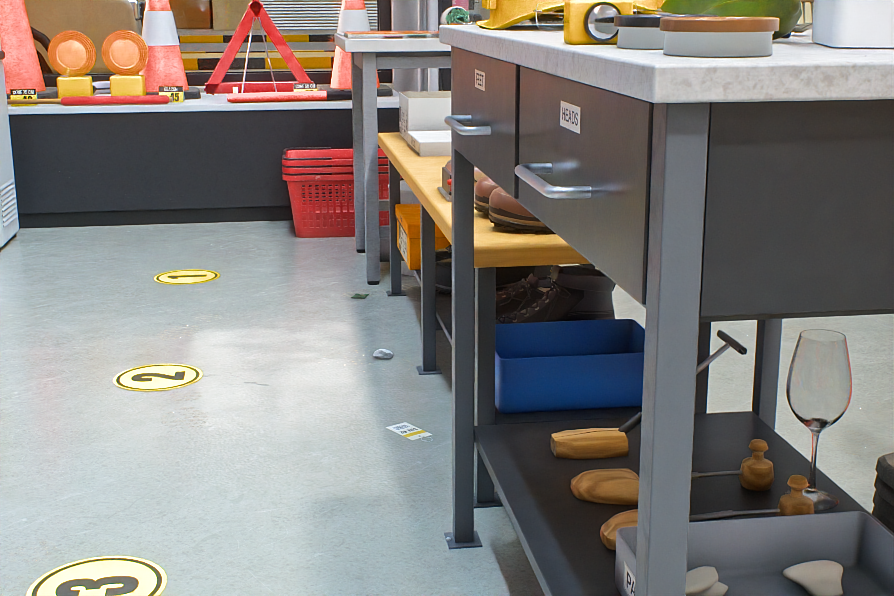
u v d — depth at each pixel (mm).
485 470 2010
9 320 3186
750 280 828
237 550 1863
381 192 4212
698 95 770
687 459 849
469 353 1801
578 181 1017
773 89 776
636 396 2060
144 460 2225
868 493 2065
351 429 2378
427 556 1841
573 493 1599
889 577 1325
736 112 797
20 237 4276
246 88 4774
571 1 1032
